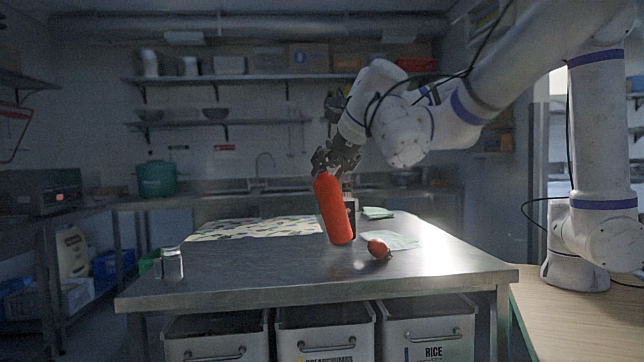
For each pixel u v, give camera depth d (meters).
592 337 0.867
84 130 3.375
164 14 3.065
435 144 0.772
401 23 3.142
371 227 1.549
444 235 1.357
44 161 3.120
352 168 1.007
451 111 0.733
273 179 3.565
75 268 2.818
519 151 2.325
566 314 0.989
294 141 3.577
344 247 1.240
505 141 2.366
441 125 0.753
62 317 2.249
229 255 1.195
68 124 3.357
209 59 3.435
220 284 0.926
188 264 1.111
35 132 3.026
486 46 2.649
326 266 1.040
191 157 3.491
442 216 3.250
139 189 2.988
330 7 3.051
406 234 1.396
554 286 1.187
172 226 3.525
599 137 0.971
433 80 3.629
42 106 3.127
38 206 2.173
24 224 1.969
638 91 3.669
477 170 2.848
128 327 0.895
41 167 3.079
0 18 2.669
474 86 0.667
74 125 3.363
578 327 0.917
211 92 3.461
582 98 0.990
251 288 0.892
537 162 2.196
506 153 2.465
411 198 3.744
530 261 2.264
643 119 3.933
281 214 3.007
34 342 2.099
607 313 0.986
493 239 2.674
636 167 3.534
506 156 2.467
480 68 0.653
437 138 0.760
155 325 2.615
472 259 1.053
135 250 3.509
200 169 3.508
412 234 1.393
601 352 0.804
